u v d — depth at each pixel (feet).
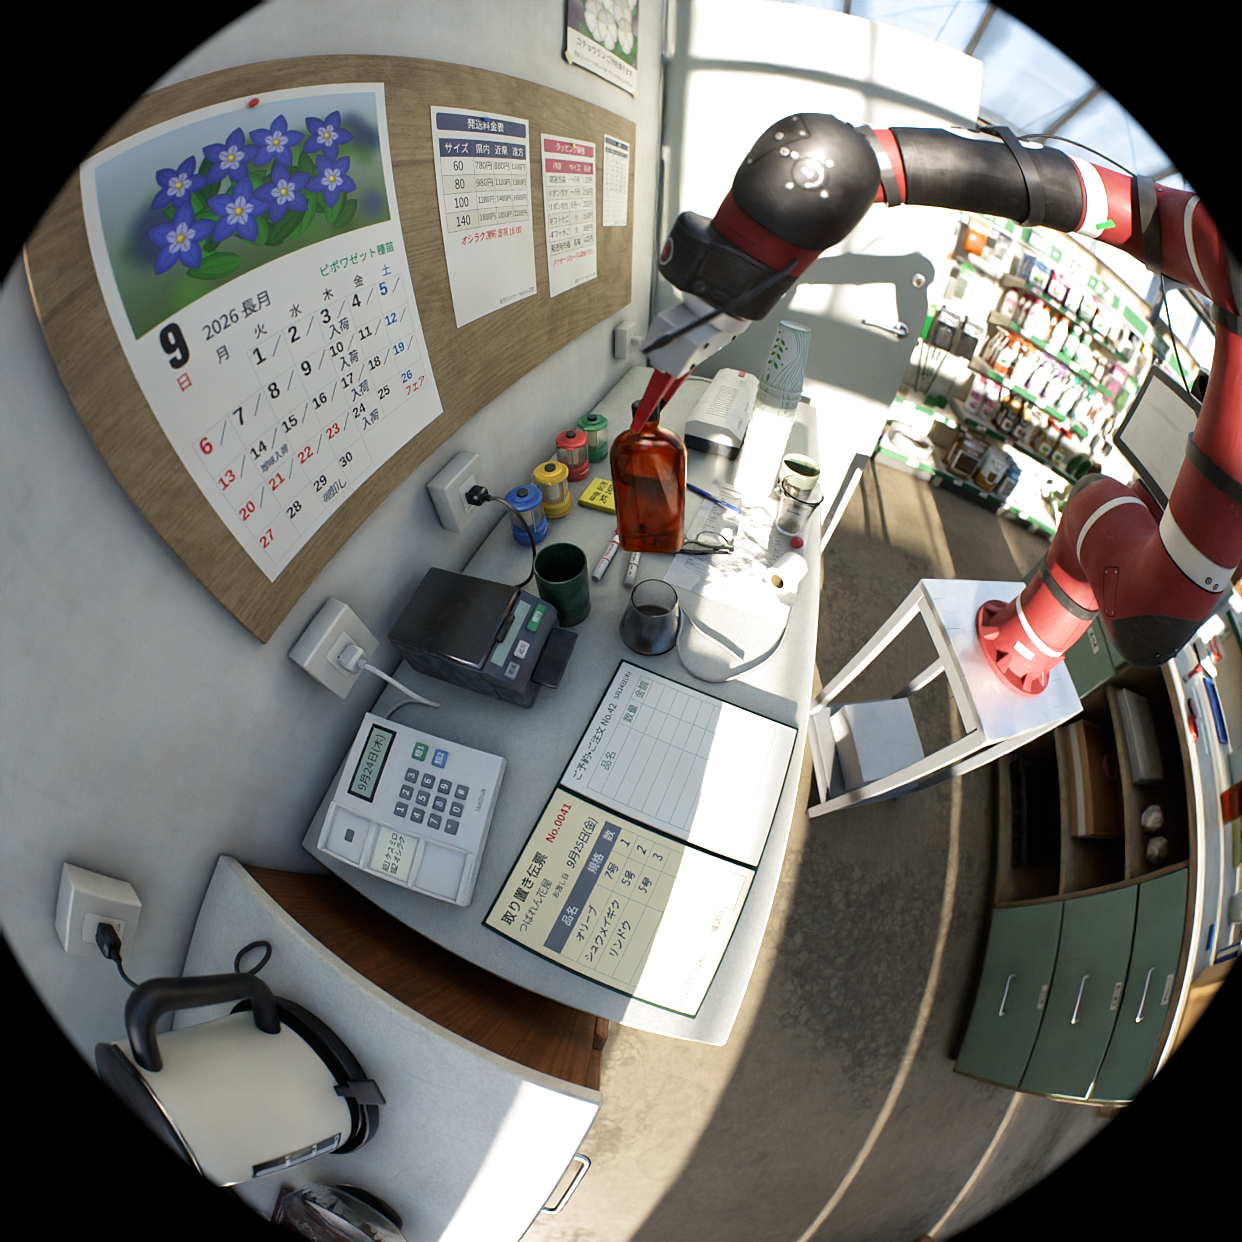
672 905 1.206
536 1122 0.497
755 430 2.171
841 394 3.626
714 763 1.517
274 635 1.059
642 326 3.619
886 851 3.191
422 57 0.397
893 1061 1.794
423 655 1.517
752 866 1.303
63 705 0.310
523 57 0.677
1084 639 2.427
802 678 1.775
